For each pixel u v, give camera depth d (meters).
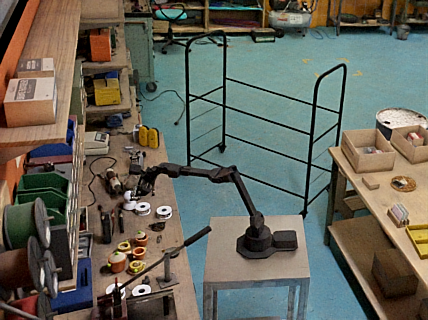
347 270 3.832
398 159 3.722
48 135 1.644
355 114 6.270
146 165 3.182
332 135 5.710
